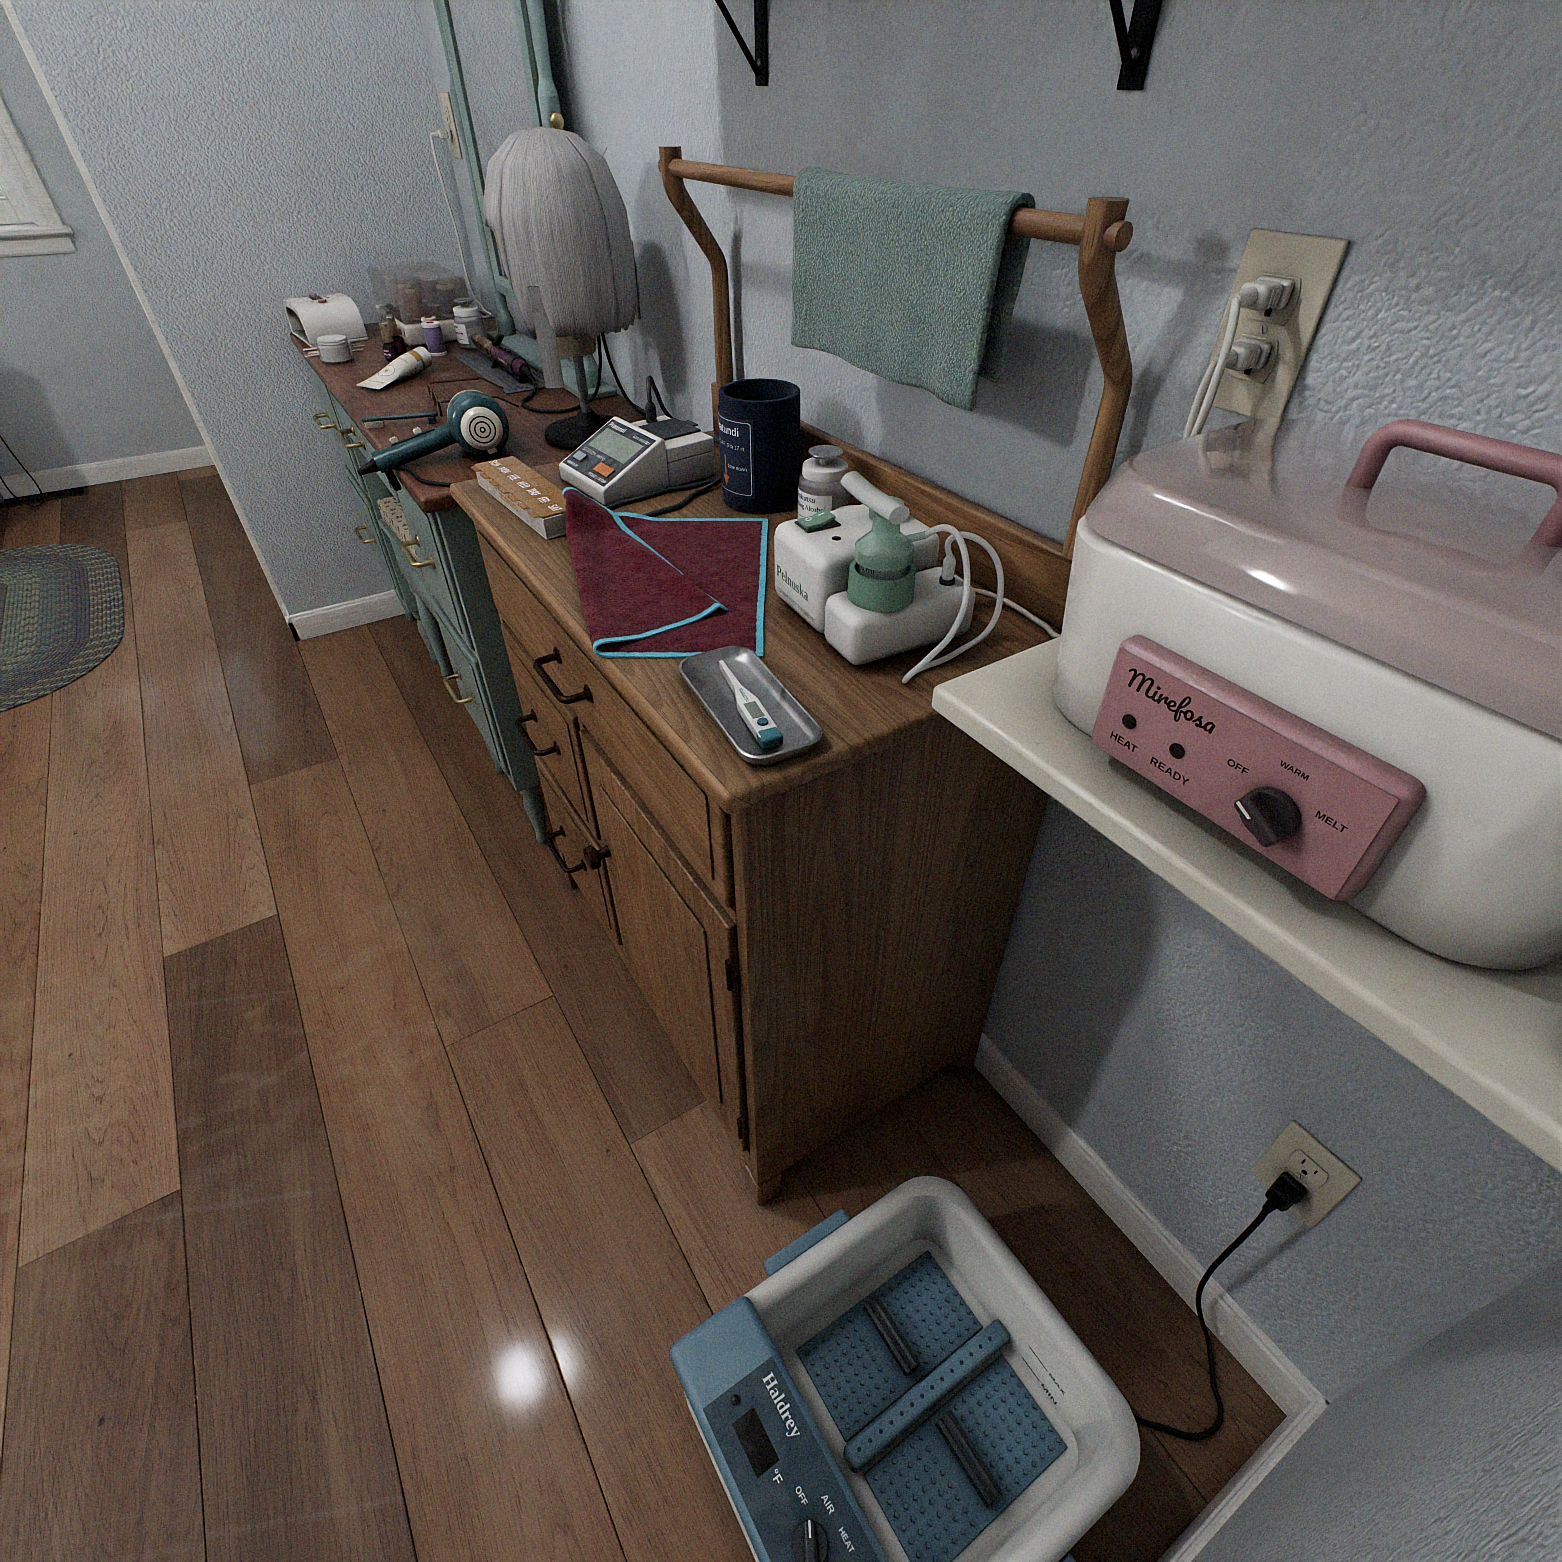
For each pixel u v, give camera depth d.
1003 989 1.209
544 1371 1.033
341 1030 1.401
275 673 2.241
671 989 1.110
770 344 1.134
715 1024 0.982
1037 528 0.849
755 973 0.830
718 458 1.208
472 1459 0.970
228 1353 1.052
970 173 0.770
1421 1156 0.736
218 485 3.267
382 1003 1.441
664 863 0.918
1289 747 0.421
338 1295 1.099
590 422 1.373
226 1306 1.092
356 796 1.855
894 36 0.790
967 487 0.913
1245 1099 0.886
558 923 1.574
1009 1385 0.981
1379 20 0.498
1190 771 0.477
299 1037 1.392
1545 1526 0.342
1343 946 0.429
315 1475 0.961
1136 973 0.958
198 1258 1.136
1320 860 0.428
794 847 0.747
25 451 3.126
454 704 2.126
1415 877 0.409
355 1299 1.095
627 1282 1.106
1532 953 0.400
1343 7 0.510
